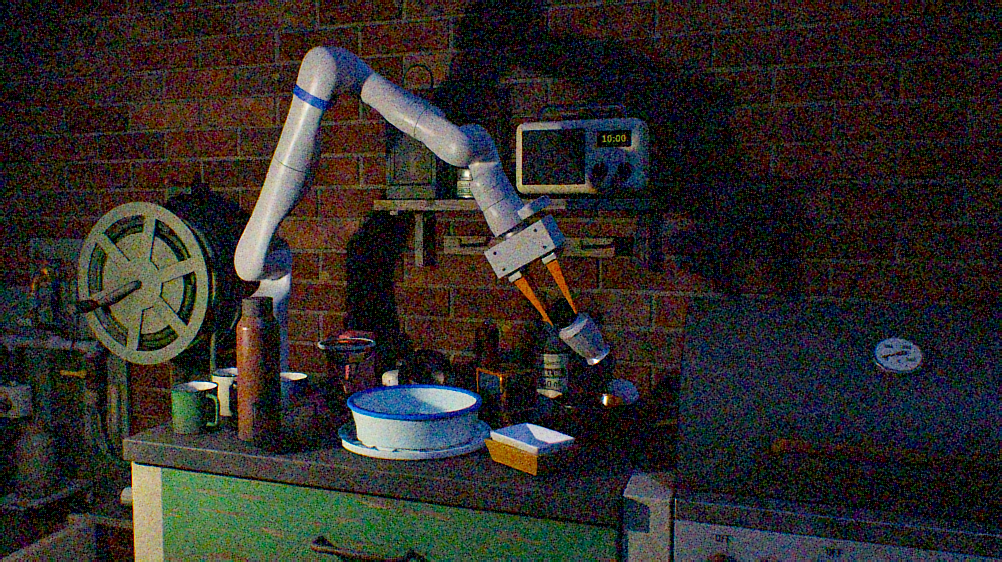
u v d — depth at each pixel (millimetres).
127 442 1509
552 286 1847
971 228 1559
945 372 1157
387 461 1377
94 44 2258
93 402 2224
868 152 1613
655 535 1204
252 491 1434
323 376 2069
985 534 1052
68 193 2316
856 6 1603
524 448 1306
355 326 1894
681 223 1744
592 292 1821
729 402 1222
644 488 1242
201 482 1471
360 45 1981
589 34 1786
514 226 1516
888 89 1594
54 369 2346
